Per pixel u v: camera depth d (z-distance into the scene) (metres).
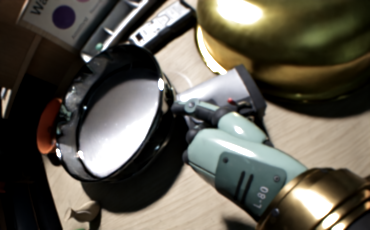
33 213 2.282
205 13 0.107
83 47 0.339
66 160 0.375
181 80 0.213
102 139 0.360
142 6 0.195
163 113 0.203
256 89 0.104
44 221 2.306
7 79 0.413
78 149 0.424
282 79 0.096
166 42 0.211
